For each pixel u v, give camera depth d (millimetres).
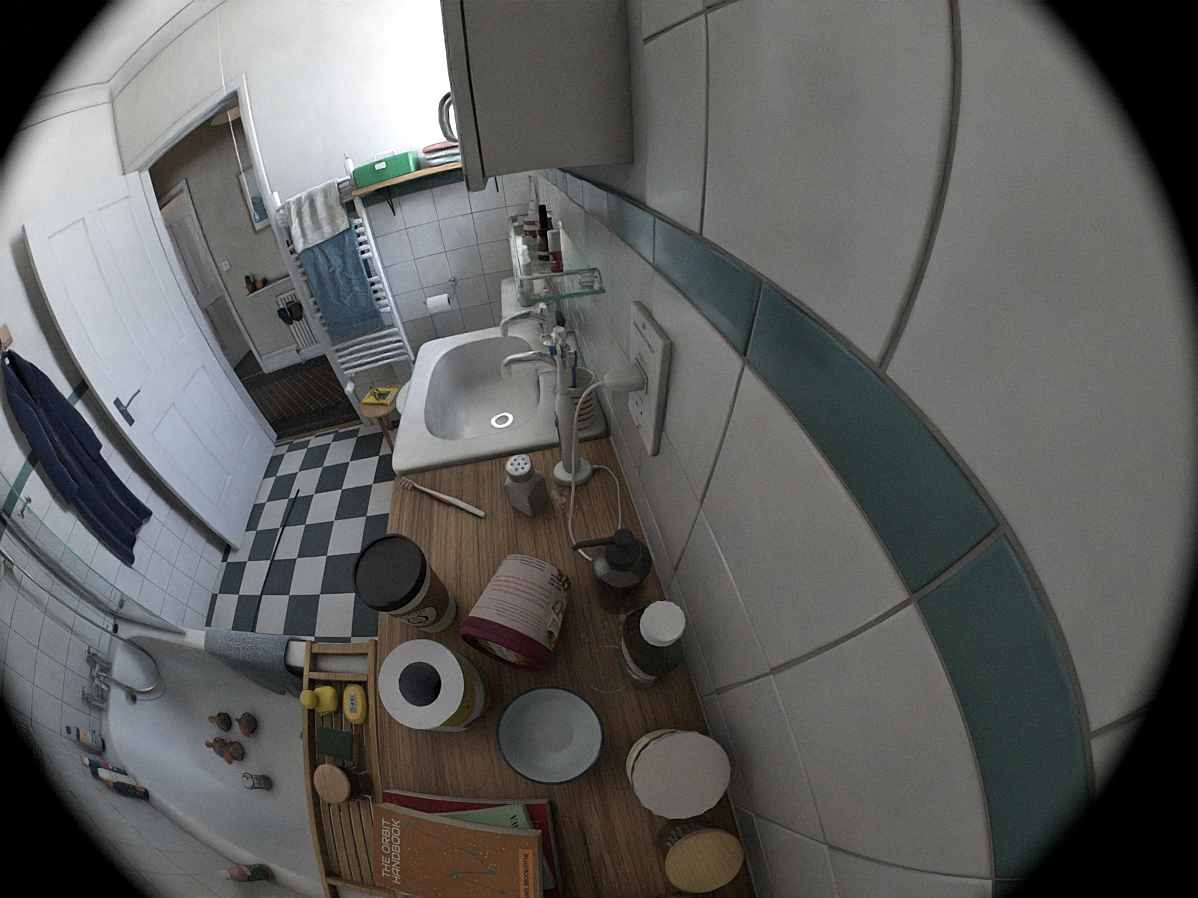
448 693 293
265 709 750
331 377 2469
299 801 529
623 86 234
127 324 713
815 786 123
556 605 383
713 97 135
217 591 1189
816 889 73
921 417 86
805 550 159
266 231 1899
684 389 292
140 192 589
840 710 120
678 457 335
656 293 306
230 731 634
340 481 1715
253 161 851
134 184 526
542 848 202
